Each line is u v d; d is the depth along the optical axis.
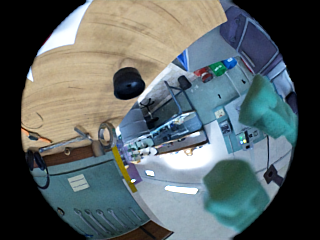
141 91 0.098
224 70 1.248
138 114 1.750
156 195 2.769
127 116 1.621
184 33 0.069
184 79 1.670
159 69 0.130
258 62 0.092
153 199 2.515
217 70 1.198
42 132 0.066
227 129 1.400
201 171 2.042
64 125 0.122
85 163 0.362
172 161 2.768
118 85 0.071
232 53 0.267
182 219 1.118
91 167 0.366
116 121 0.268
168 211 1.621
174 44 0.086
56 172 0.174
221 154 1.635
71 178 0.236
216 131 1.701
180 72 1.575
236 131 1.249
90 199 0.245
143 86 0.089
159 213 1.610
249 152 1.110
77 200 0.175
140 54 0.087
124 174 0.495
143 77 0.134
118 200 0.356
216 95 1.585
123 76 0.073
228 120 1.453
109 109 0.180
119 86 0.072
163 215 1.479
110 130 0.208
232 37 0.120
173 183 2.896
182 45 0.090
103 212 0.237
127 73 0.074
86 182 0.295
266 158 0.699
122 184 0.436
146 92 1.854
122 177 0.477
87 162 0.374
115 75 0.076
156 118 2.137
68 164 0.273
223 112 1.511
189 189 1.687
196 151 2.118
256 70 0.122
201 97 1.841
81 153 0.353
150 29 0.056
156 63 0.114
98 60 0.066
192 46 0.220
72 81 0.064
